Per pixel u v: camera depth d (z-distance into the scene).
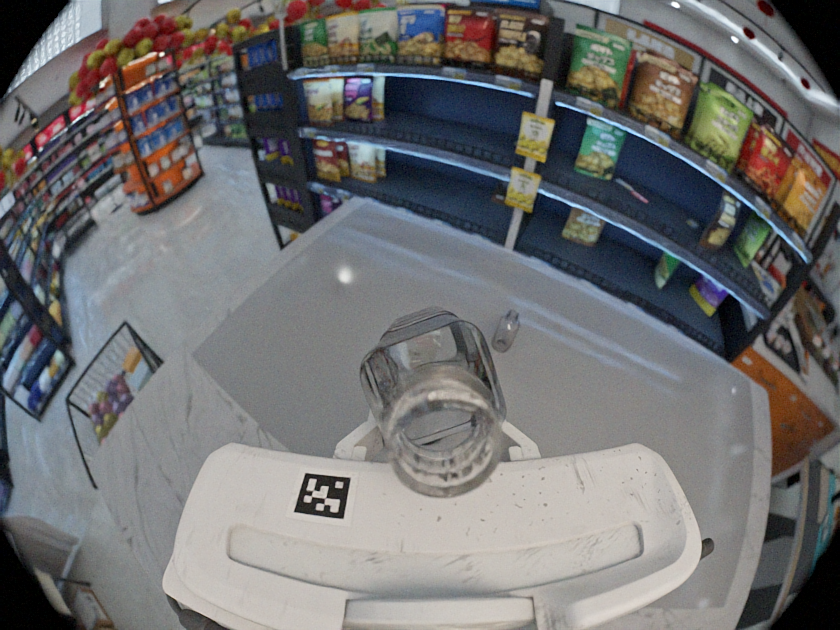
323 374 0.579
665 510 0.069
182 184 2.811
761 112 0.936
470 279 0.757
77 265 2.119
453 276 0.761
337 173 1.267
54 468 0.741
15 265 0.674
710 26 1.492
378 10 0.629
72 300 1.743
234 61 0.924
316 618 0.050
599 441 0.495
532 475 0.099
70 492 0.711
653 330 0.671
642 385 0.569
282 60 0.853
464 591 0.063
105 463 0.371
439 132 1.008
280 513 0.083
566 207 1.151
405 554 0.075
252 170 3.122
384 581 0.066
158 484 0.386
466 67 0.686
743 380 0.552
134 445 0.423
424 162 1.364
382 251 0.815
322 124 1.087
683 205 0.821
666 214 0.764
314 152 1.216
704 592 0.216
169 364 0.564
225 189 2.839
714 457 0.429
